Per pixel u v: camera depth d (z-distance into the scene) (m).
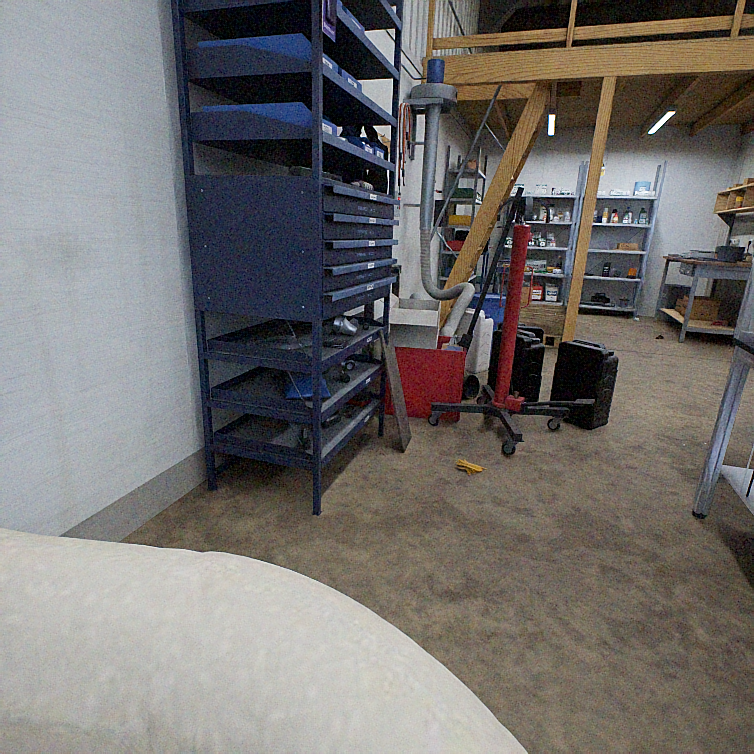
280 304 1.709
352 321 2.248
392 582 1.568
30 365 1.318
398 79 2.139
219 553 0.573
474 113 6.348
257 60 1.524
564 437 2.756
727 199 6.148
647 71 3.940
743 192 5.698
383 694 0.393
